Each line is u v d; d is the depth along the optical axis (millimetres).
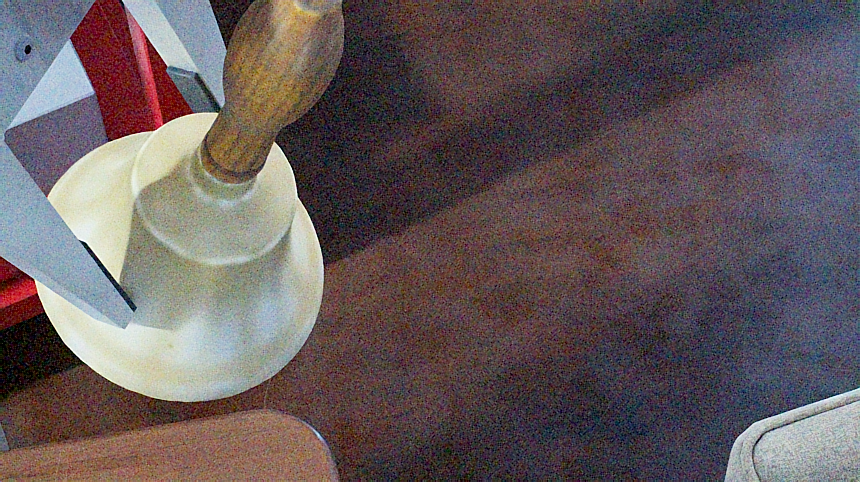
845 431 1281
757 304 1856
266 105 563
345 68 1977
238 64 558
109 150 677
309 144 1941
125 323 639
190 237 621
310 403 1825
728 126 1938
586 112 1949
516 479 1788
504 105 1954
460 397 1824
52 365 1847
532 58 1977
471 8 2003
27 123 1665
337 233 1898
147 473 964
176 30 626
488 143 1936
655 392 1821
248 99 564
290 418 974
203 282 632
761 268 1872
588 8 2000
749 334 1843
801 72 1963
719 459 1791
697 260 1877
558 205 1906
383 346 1847
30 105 1667
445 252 1887
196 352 653
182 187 622
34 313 1745
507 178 1919
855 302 1854
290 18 540
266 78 554
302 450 967
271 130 582
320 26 541
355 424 1815
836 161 1919
